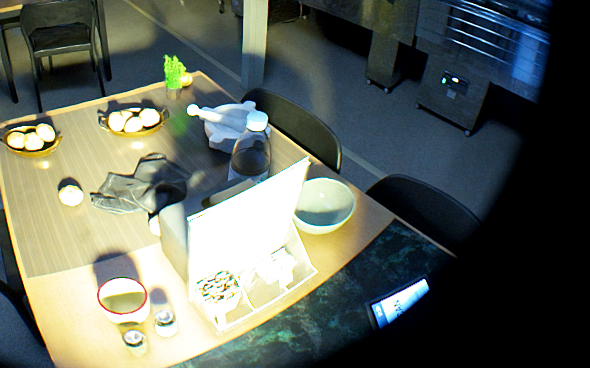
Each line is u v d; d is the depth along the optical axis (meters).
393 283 0.408
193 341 0.404
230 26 3.726
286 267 0.511
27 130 1.041
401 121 1.895
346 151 1.768
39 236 0.667
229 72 2.829
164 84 1.331
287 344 0.357
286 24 3.664
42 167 0.907
